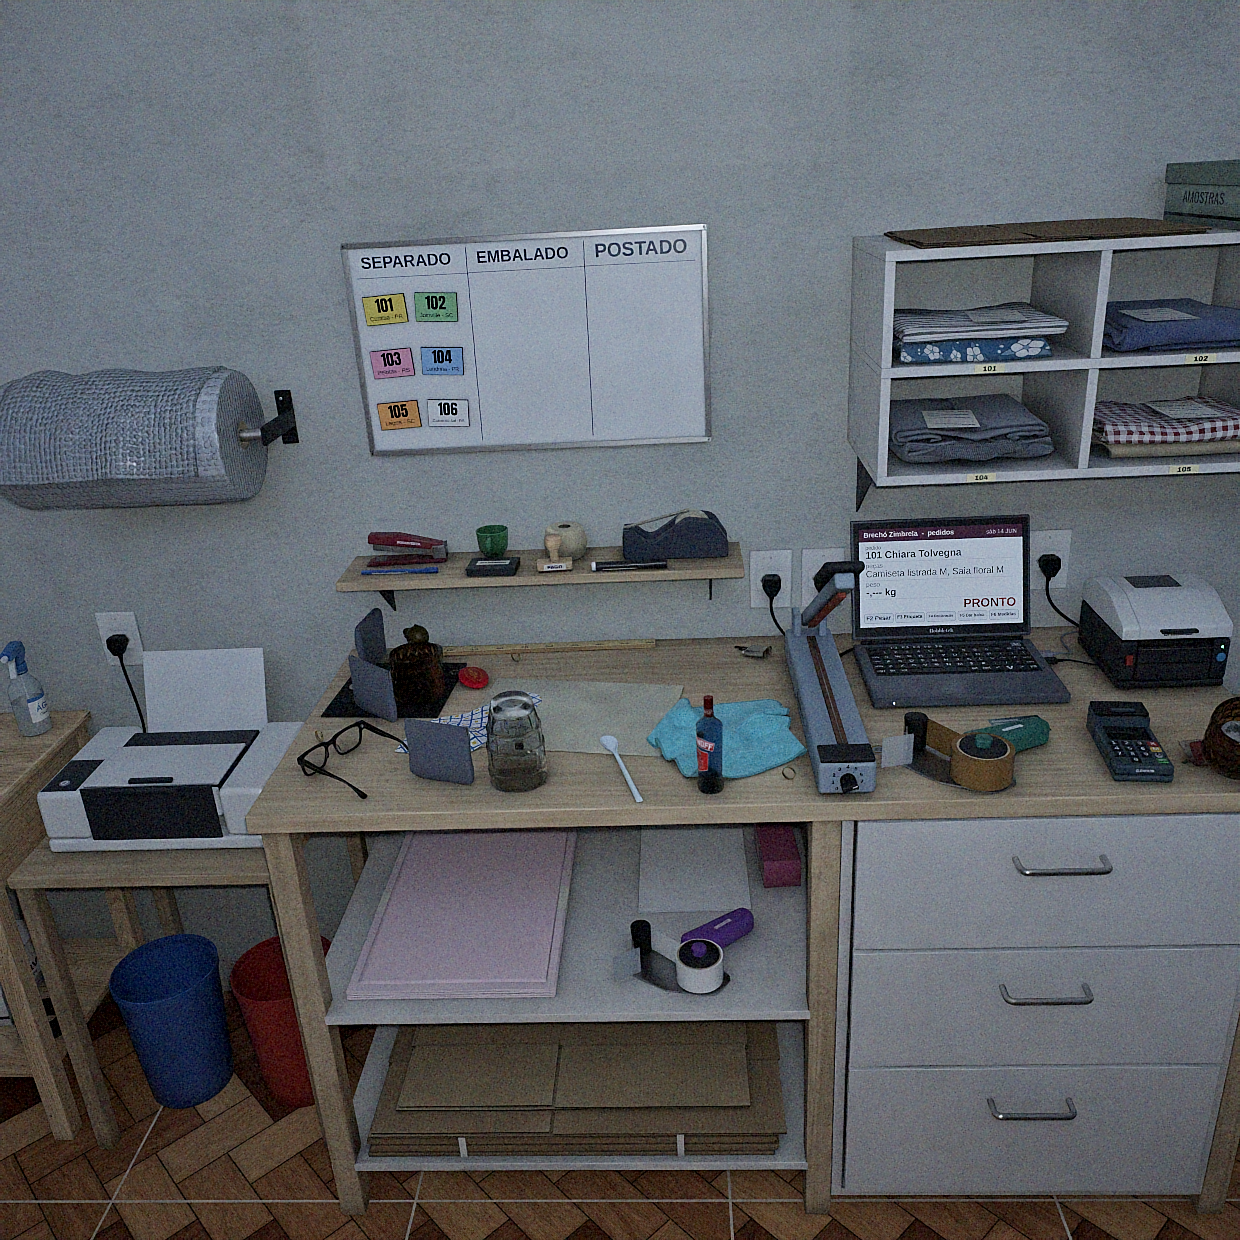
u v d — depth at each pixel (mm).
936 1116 1845
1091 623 1983
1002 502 2058
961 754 1613
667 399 1997
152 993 2334
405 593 2182
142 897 2505
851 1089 1829
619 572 1983
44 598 2221
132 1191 2096
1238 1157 2032
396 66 1814
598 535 2118
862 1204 1984
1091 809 1596
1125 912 1668
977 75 1782
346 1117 1929
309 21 1793
